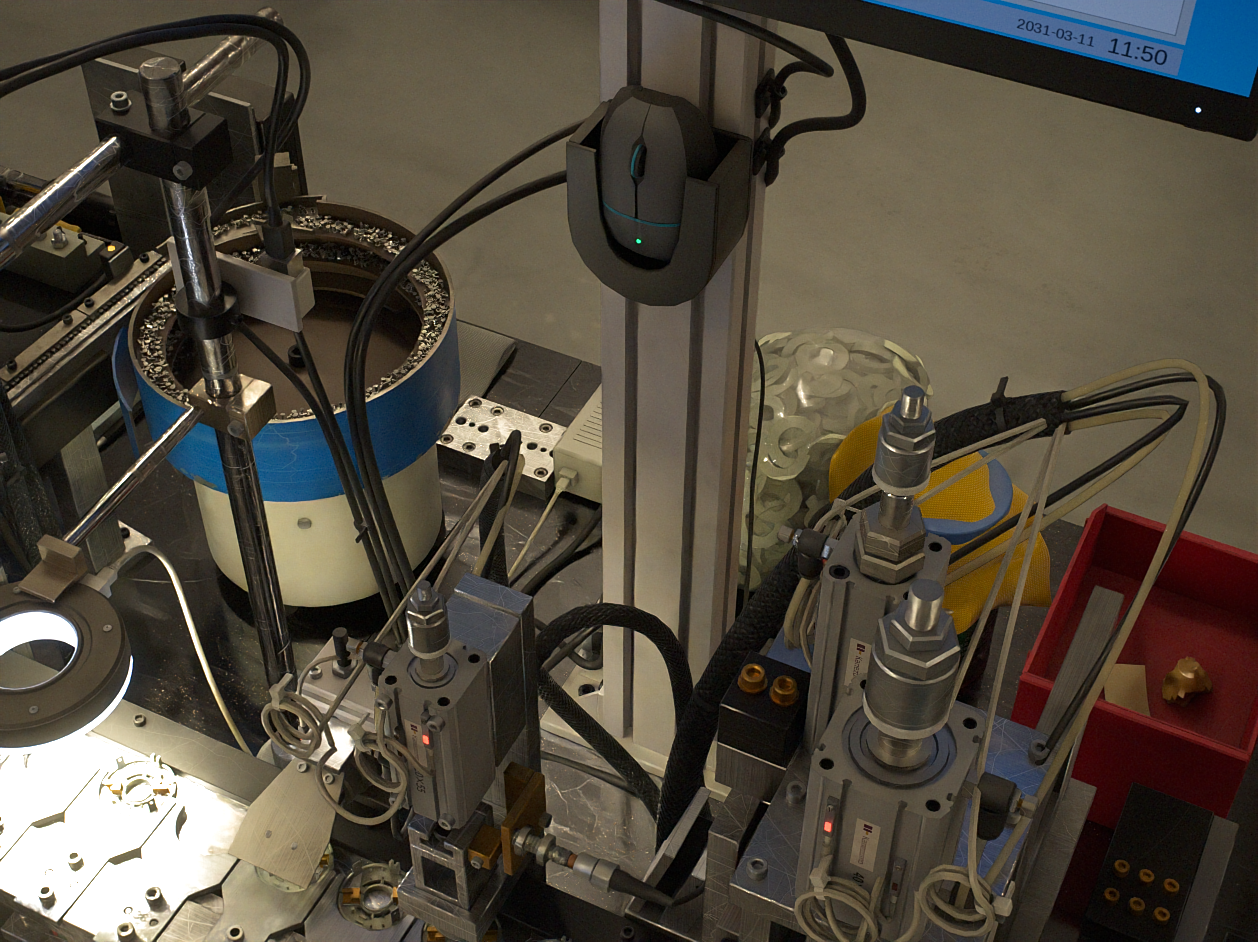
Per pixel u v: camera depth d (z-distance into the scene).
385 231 1.365
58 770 0.999
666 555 1.156
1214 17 0.707
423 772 0.782
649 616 0.975
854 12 0.779
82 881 0.943
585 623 0.961
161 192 1.601
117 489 0.995
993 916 0.640
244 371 1.330
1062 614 1.331
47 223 0.879
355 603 1.415
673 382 1.052
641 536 1.155
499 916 0.934
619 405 1.085
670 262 0.928
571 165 0.916
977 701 1.349
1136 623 1.399
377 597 1.419
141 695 1.351
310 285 1.014
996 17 0.750
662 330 1.029
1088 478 0.761
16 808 0.974
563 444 1.468
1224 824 0.834
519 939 0.927
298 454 1.239
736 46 0.882
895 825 0.656
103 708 0.929
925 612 0.604
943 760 0.658
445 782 0.794
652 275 0.939
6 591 0.965
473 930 0.871
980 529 1.245
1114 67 0.741
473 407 1.541
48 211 0.879
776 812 0.743
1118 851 0.822
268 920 0.927
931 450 0.647
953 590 1.280
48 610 0.956
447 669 0.771
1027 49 0.753
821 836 0.677
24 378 1.285
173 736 1.008
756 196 0.970
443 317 1.304
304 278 1.006
